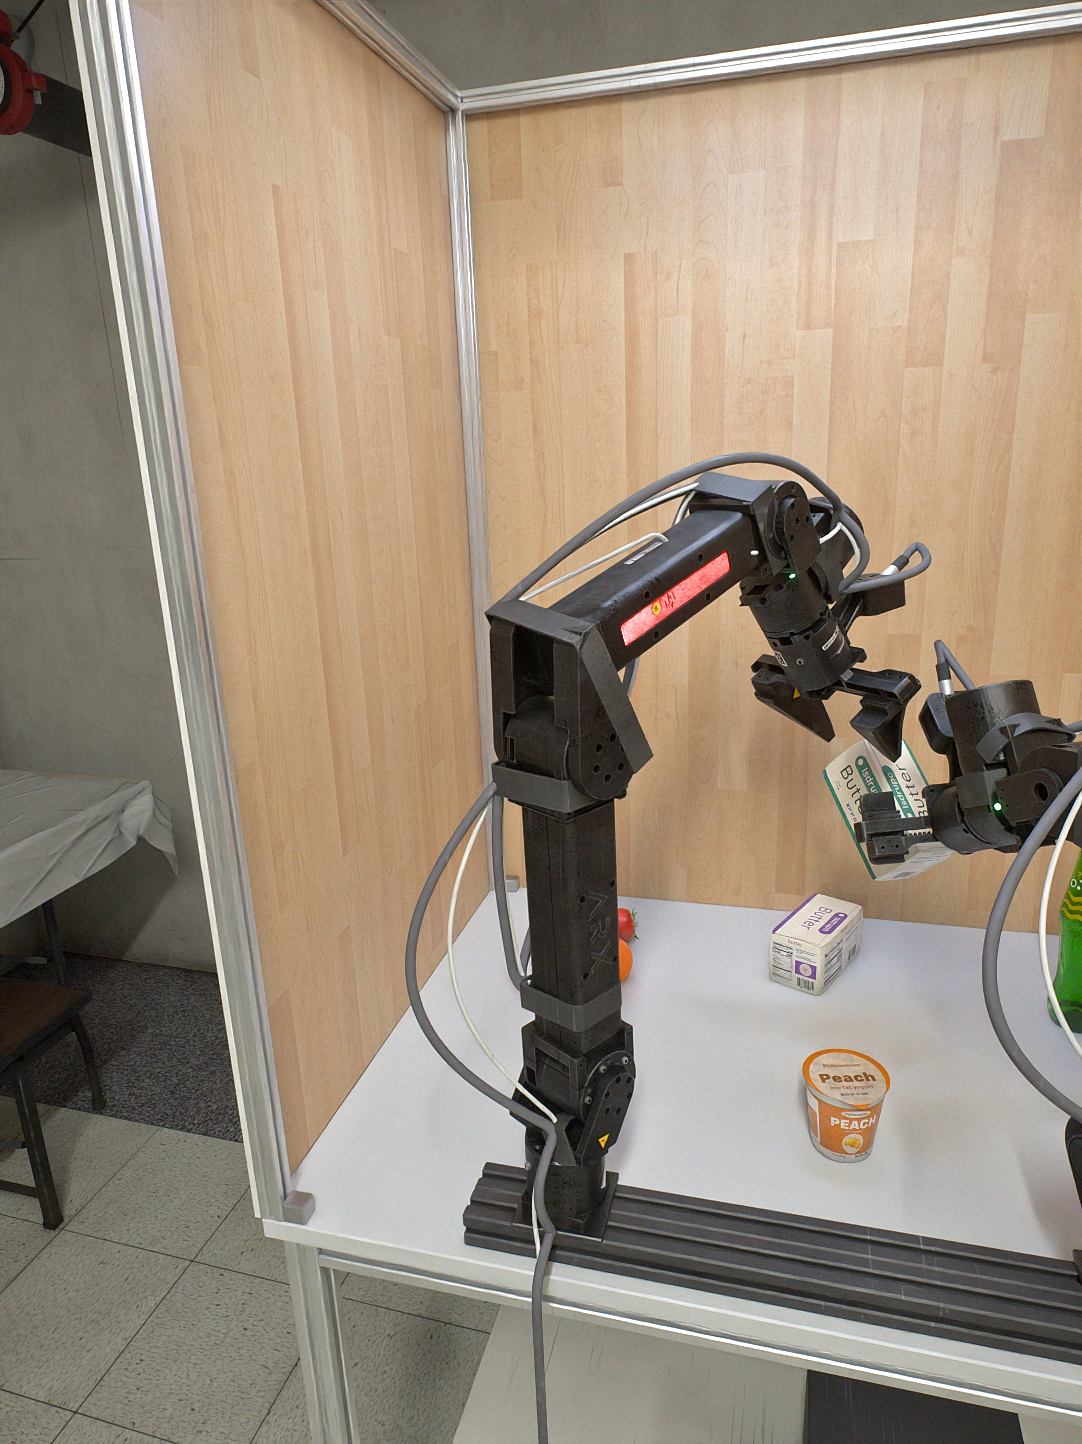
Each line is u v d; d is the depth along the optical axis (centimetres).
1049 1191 77.4
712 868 125.4
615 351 110.0
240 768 72.2
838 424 106.0
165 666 255.0
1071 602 105.0
